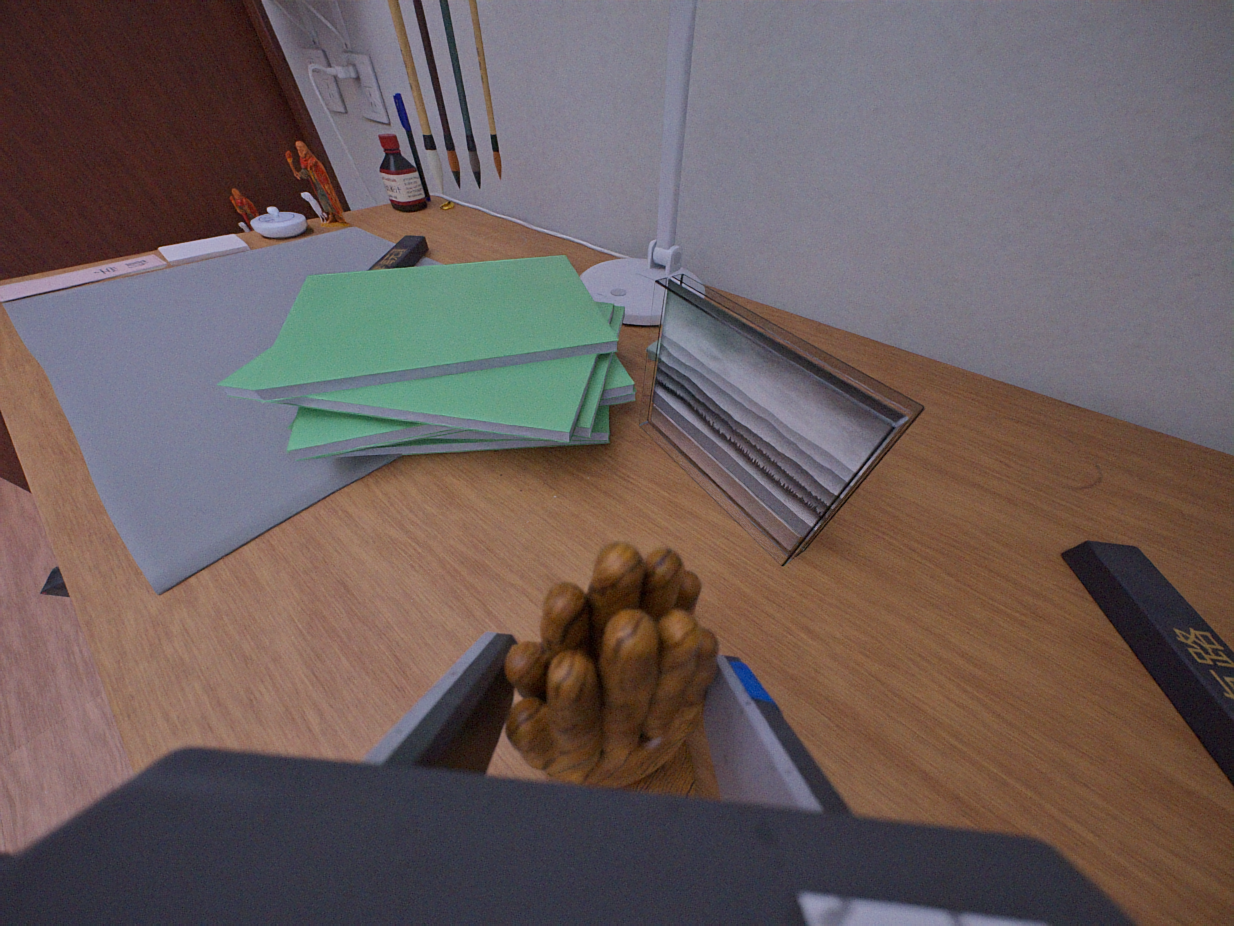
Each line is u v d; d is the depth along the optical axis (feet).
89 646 0.620
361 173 2.900
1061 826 0.510
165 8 2.375
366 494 0.834
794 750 0.207
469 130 1.542
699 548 0.770
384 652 0.623
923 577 0.743
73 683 2.707
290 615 0.658
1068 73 0.878
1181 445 1.025
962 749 0.562
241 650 0.619
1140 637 0.653
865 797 0.522
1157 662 0.630
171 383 1.055
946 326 1.266
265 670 0.601
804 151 1.234
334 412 0.823
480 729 0.247
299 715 0.564
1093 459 0.979
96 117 2.383
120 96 2.407
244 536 0.749
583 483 0.874
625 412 1.046
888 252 1.249
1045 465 0.959
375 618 0.659
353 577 0.707
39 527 3.512
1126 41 0.818
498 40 1.652
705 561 0.751
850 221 1.263
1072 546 0.802
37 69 2.185
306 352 0.815
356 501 0.821
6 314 1.275
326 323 0.897
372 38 2.080
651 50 1.334
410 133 2.048
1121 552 0.726
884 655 0.645
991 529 0.824
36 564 3.278
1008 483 0.915
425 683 0.595
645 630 0.188
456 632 0.647
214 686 0.585
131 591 0.678
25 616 2.996
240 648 0.621
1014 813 0.517
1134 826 0.513
